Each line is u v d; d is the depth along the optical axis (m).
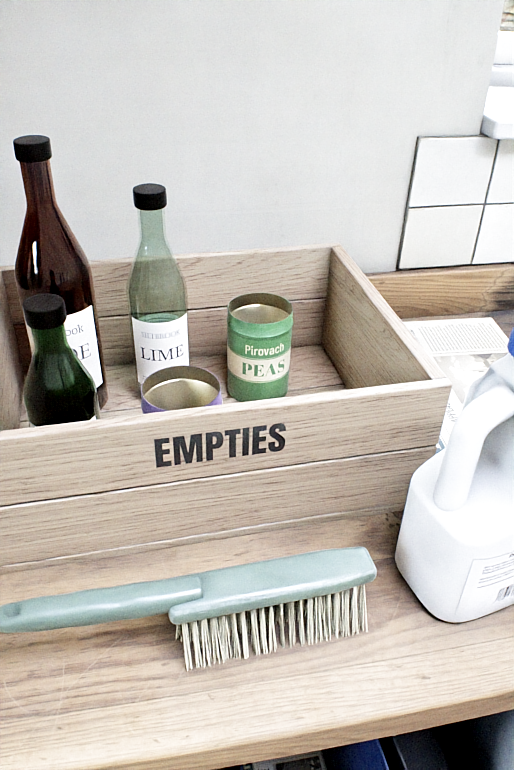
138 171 0.771
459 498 0.487
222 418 0.520
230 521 0.592
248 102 0.750
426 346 0.855
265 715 0.473
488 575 0.499
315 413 0.540
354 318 0.730
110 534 0.567
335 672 0.501
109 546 0.575
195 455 0.537
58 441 0.497
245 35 0.708
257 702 0.480
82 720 0.465
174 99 0.733
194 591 0.478
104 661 0.503
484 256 0.922
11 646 0.511
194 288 0.772
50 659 0.503
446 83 0.779
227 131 0.764
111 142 0.747
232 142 0.772
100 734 0.457
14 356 0.727
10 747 0.446
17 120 0.714
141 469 0.532
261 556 0.589
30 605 0.455
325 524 0.622
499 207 0.881
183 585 0.480
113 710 0.472
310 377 0.800
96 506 0.544
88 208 0.785
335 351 0.807
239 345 0.712
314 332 0.847
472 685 0.494
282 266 0.781
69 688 0.484
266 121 0.766
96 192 0.776
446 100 0.792
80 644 0.515
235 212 0.822
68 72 0.696
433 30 0.741
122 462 0.523
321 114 0.773
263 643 0.508
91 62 0.695
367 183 0.834
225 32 0.703
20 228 0.783
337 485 0.597
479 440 0.456
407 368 0.609
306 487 0.589
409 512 0.535
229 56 0.718
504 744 1.045
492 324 0.903
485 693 0.490
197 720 0.468
